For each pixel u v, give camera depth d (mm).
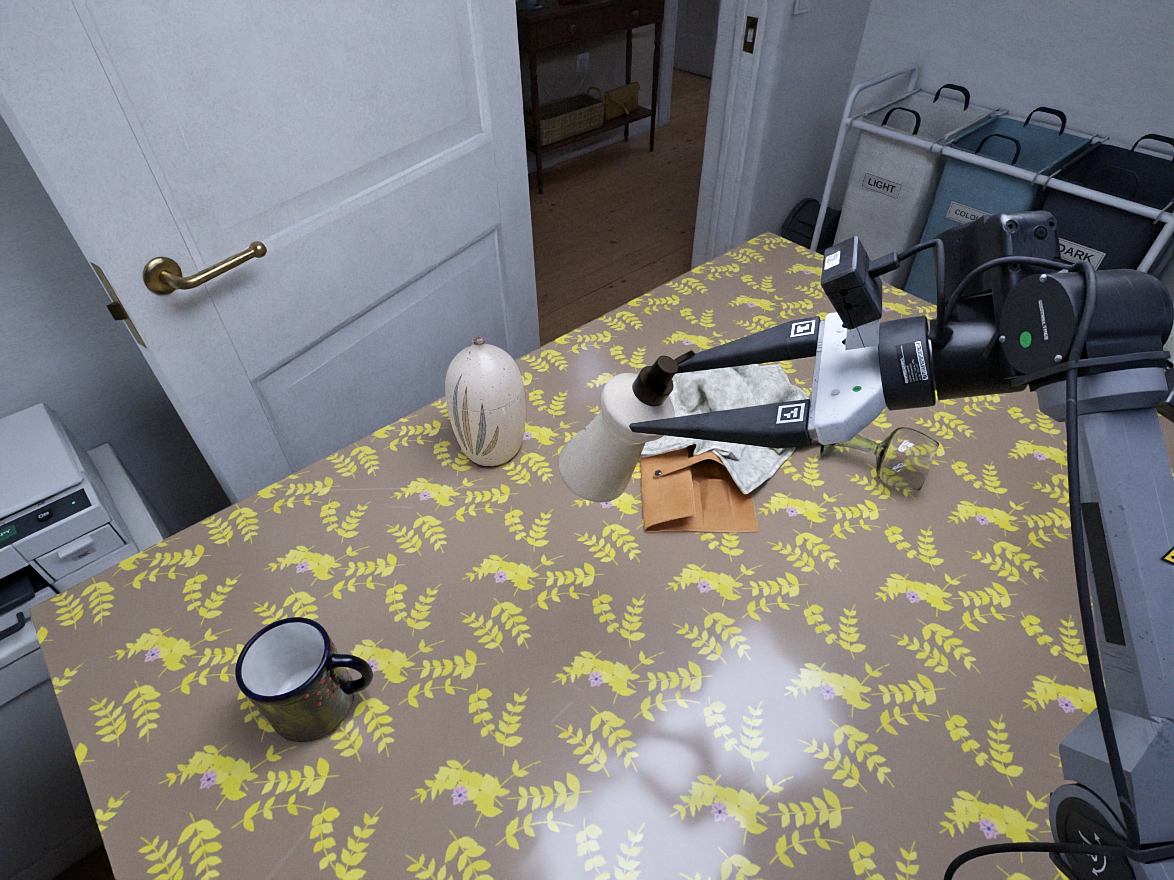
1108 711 312
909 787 690
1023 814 672
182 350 994
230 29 887
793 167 2407
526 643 807
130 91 823
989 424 1081
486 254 1527
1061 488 982
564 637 812
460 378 906
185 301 970
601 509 956
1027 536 920
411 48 1141
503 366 916
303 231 1094
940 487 984
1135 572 330
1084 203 1693
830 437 452
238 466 1159
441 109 1248
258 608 842
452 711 748
